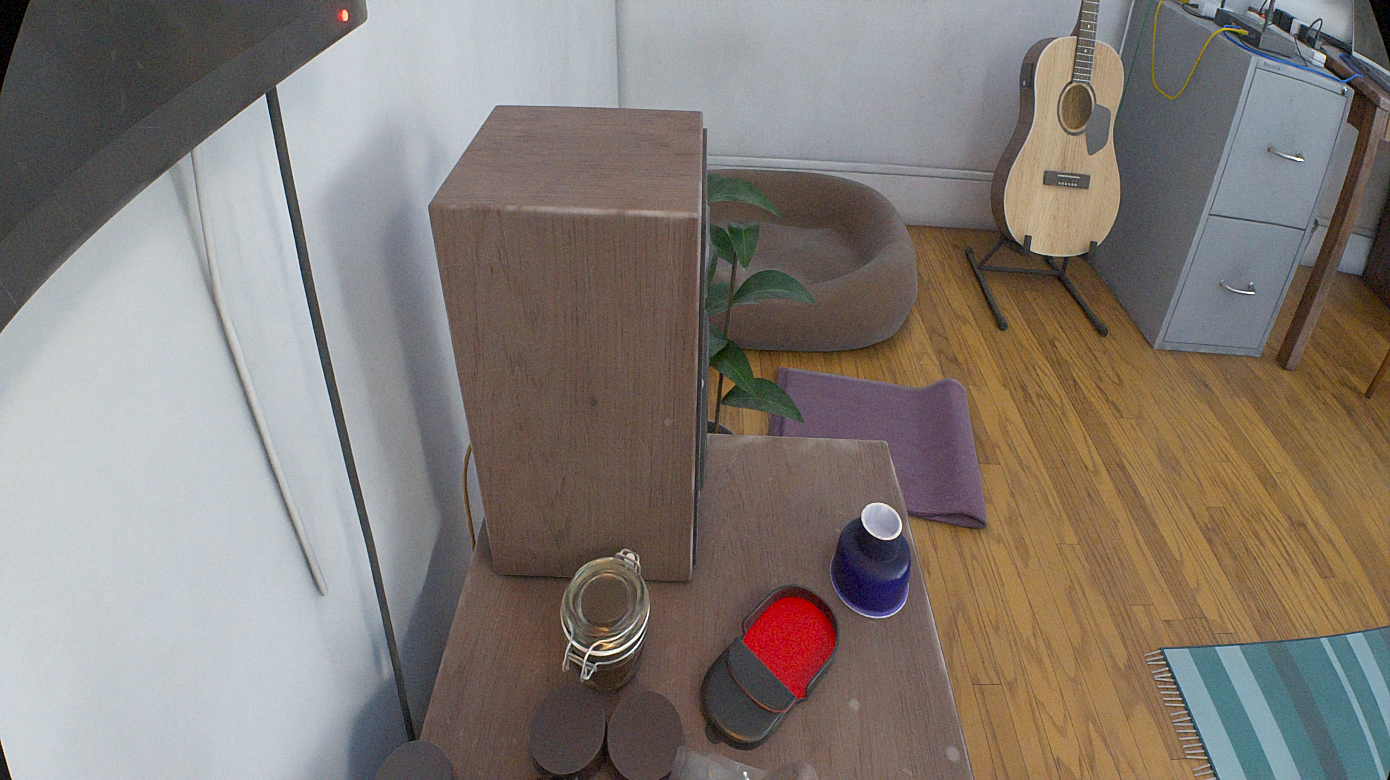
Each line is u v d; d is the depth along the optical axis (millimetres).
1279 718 1066
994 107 2159
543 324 458
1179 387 1757
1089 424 1632
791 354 1792
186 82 209
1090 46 1721
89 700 260
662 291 444
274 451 403
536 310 453
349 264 508
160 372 311
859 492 678
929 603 589
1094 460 1541
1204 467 1534
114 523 280
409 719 511
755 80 2138
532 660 536
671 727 476
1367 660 1131
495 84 864
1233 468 1535
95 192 172
